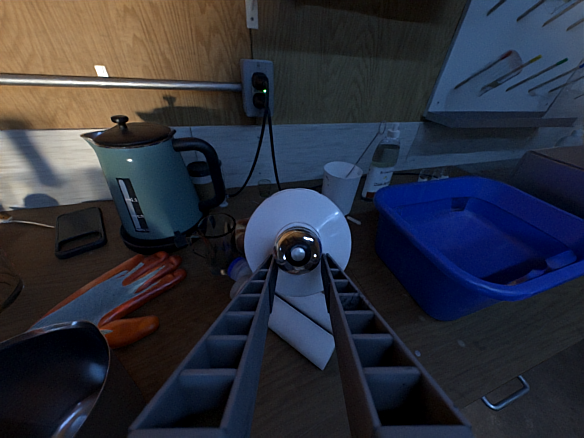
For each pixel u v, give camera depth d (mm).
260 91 501
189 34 447
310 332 298
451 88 712
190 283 394
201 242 477
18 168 476
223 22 453
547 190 486
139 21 414
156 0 406
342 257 162
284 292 163
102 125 489
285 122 618
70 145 482
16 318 326
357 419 60
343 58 568
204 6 430
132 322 317
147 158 359
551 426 968
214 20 447
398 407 64
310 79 572
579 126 1098
